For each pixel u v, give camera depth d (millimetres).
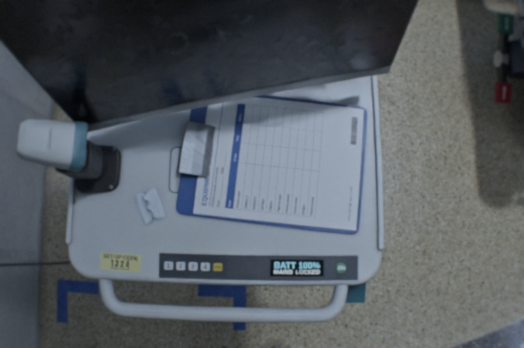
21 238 1483
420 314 1582
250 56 566
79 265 717
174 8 449
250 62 580
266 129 751
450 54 1761
